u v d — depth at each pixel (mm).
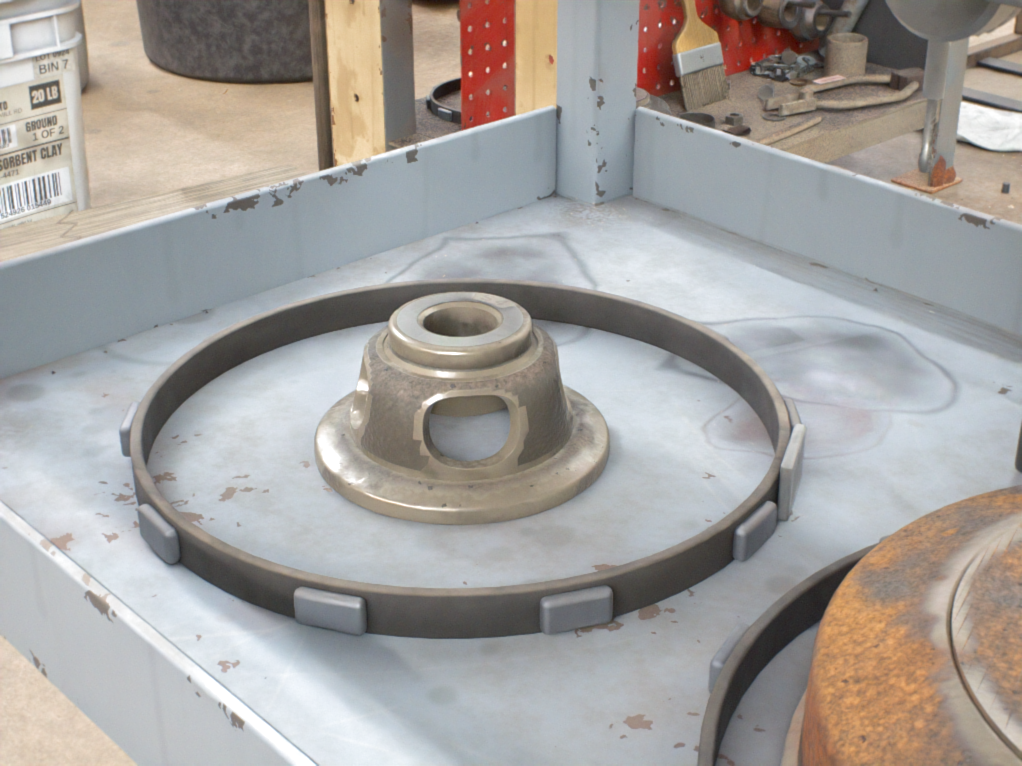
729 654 439
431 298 560
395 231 728
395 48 1803
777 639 457
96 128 2294
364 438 542
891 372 620
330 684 449
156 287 650
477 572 499
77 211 1760
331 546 512
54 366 625
